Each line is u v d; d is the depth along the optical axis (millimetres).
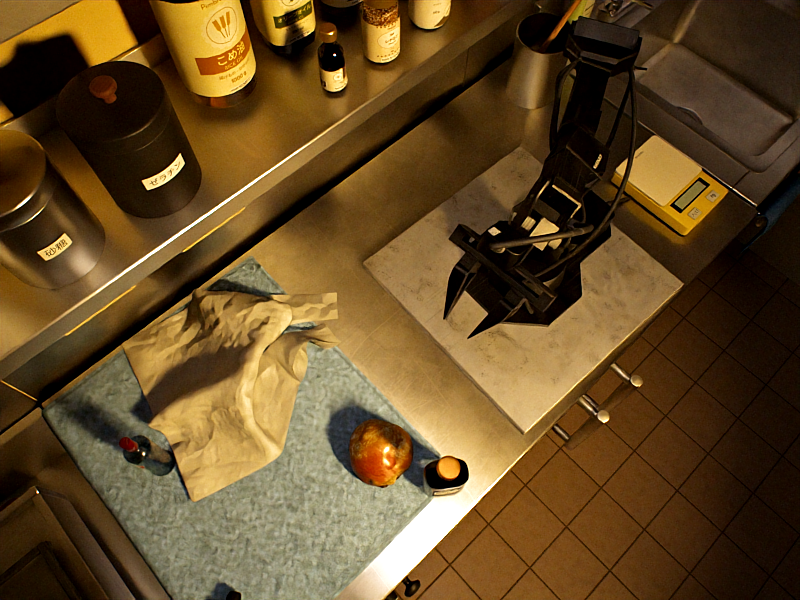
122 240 641
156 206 634
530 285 1023
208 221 665
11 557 986
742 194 1212
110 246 638
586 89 834
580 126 785
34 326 599
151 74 573
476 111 1300
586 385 1042
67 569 979
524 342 1057
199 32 614
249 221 1117
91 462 979
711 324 1960
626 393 1173
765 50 1521
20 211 515
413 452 969
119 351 1065
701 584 1635
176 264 1052
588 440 1799
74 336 991
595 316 1078
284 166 694
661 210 1165
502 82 1335
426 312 1080
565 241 982
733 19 1532
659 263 1124
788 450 1788
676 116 1293
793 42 1459
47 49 647
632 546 1675
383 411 1017
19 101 664
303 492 961
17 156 531
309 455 986
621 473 1759
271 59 752
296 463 980
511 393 1018
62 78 680
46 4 365
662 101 1311
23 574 976
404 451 941
